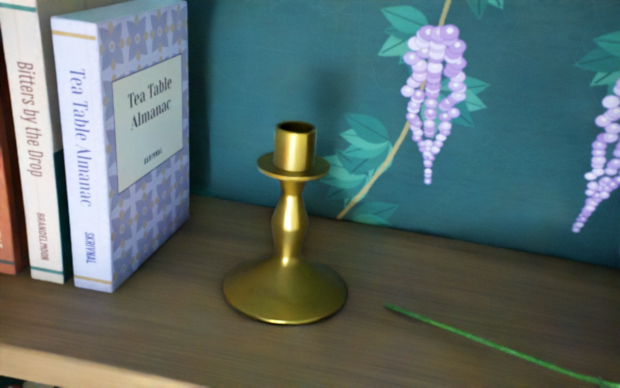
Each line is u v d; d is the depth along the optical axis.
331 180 0.611
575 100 0.533
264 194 0.634
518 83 0.538
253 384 0.398
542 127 0.547
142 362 0.411
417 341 0.450
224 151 0.628
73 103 0.427
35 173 0.455
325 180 0.612
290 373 0.409
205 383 0.396
